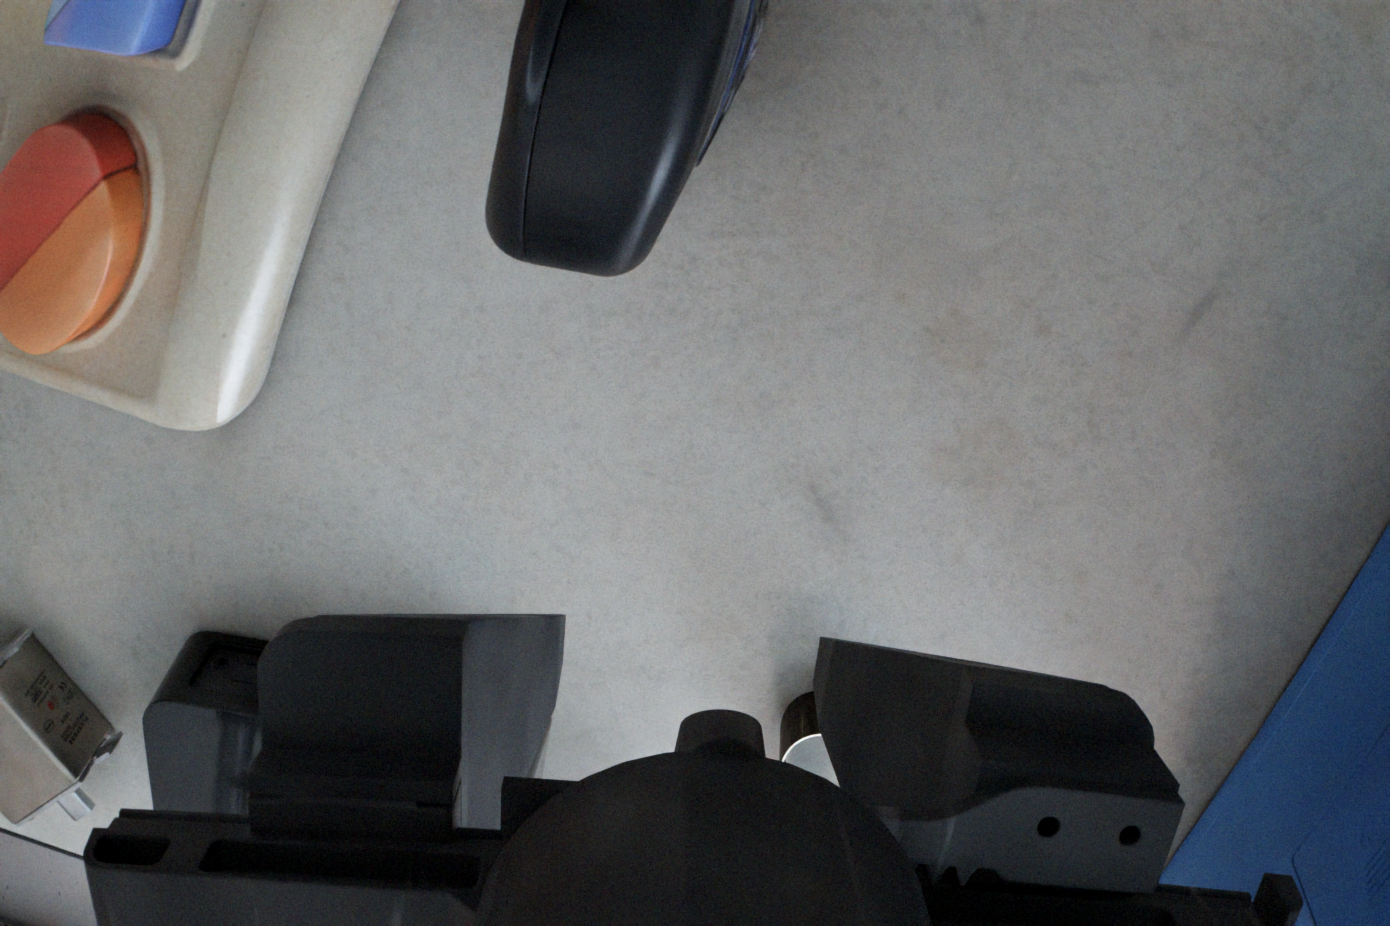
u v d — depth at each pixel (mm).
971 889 157
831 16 191
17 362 231
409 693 147
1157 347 246
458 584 308
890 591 305
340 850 147
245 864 147
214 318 227
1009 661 320
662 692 334
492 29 193
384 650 143
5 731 309
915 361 256
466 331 252
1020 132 209
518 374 261
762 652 322
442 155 217
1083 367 253
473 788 165
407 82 202
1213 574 293
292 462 278
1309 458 262
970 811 146
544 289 244
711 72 86
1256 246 222
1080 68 195
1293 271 225
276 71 181
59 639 318
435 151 216
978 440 270
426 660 144
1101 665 318
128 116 184
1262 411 255
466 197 225
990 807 146
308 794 146
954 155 215
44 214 189
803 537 295
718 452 277
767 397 265
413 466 280
